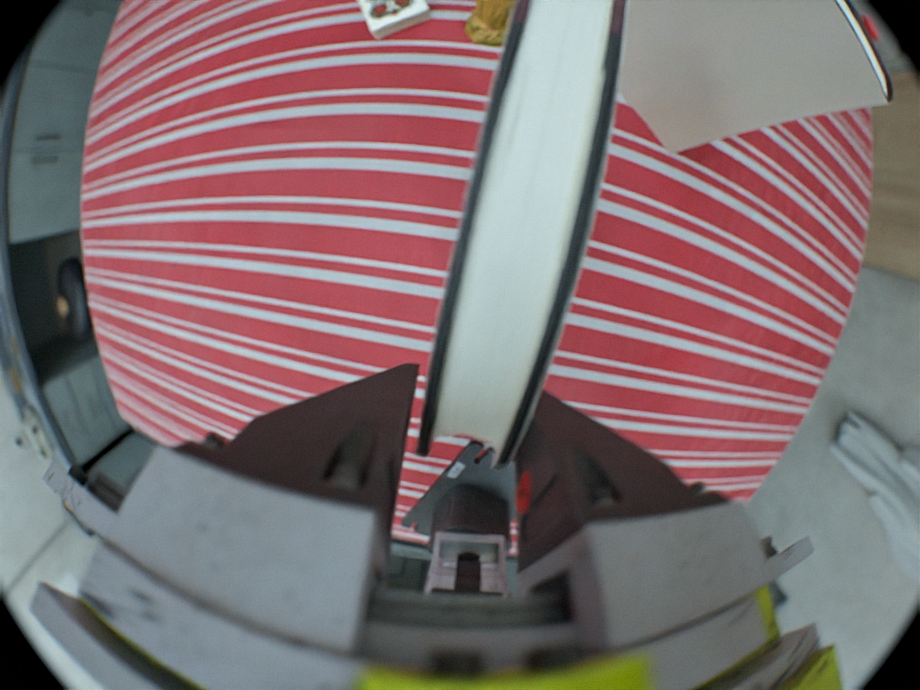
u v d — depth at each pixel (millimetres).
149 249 280
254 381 339
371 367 317
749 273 246
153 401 388
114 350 358
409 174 245
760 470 352
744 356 282
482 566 246
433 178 246
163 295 305
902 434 307
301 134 232
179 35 160
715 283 256
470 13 180
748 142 193
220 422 377
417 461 362
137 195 250
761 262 239
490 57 199
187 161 237
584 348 294
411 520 395
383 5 166
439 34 191
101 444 761
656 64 135
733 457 340
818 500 646
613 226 249
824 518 575
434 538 315
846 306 234
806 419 852
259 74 202
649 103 180
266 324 308
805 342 265
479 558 281
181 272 291
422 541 432
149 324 325
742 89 93
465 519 307
